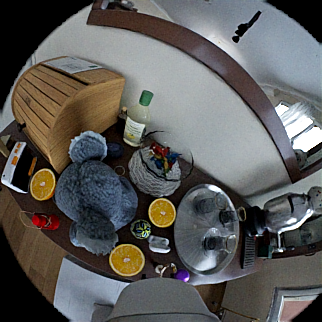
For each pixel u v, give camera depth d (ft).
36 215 0.207
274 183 1.392
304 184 1.144
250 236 1.409
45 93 0.236
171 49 0.540
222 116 0.938
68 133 0.462
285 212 0.953
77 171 0.239
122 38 0.429
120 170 0.896
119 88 0.704
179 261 0.757
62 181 0.204
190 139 1.264
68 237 0.389
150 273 0.581
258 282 1.982
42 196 0.310
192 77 0.721
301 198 0.857
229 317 1.327
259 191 1.661
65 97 0.330
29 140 0.339
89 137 0.299
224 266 0.868
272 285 1.455
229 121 0.953
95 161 0.320
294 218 0.814
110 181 0.339
